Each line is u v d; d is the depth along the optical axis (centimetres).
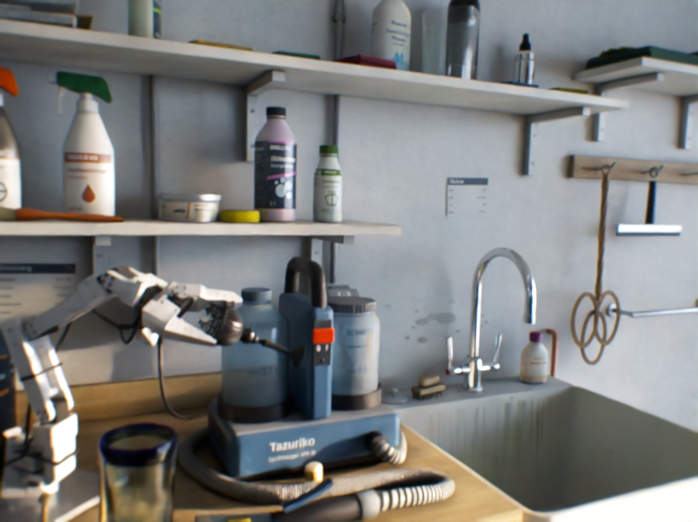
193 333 77.1
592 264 168.5
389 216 140.1
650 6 166.9
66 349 114.4
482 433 142.8
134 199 116.5
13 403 102.5
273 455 91.7
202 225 100.7
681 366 189.1
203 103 119.9
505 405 145.2
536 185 157.1
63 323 83.9
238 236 125.8
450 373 144.3
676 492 100.4
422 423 135.6
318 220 119.0
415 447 107.4
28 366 80.5
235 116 122.8
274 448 91.7
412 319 145.8
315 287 94.0
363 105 134.3
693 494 102.5
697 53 155.2
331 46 129.7
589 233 166.7
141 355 120.3
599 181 166.2
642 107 169.8
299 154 129.4
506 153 152.0
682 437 126.7
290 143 112.6
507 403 145.5
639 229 166.1
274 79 106.1
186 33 117.1
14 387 102.8
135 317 115.6
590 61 154.3
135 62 103.2
